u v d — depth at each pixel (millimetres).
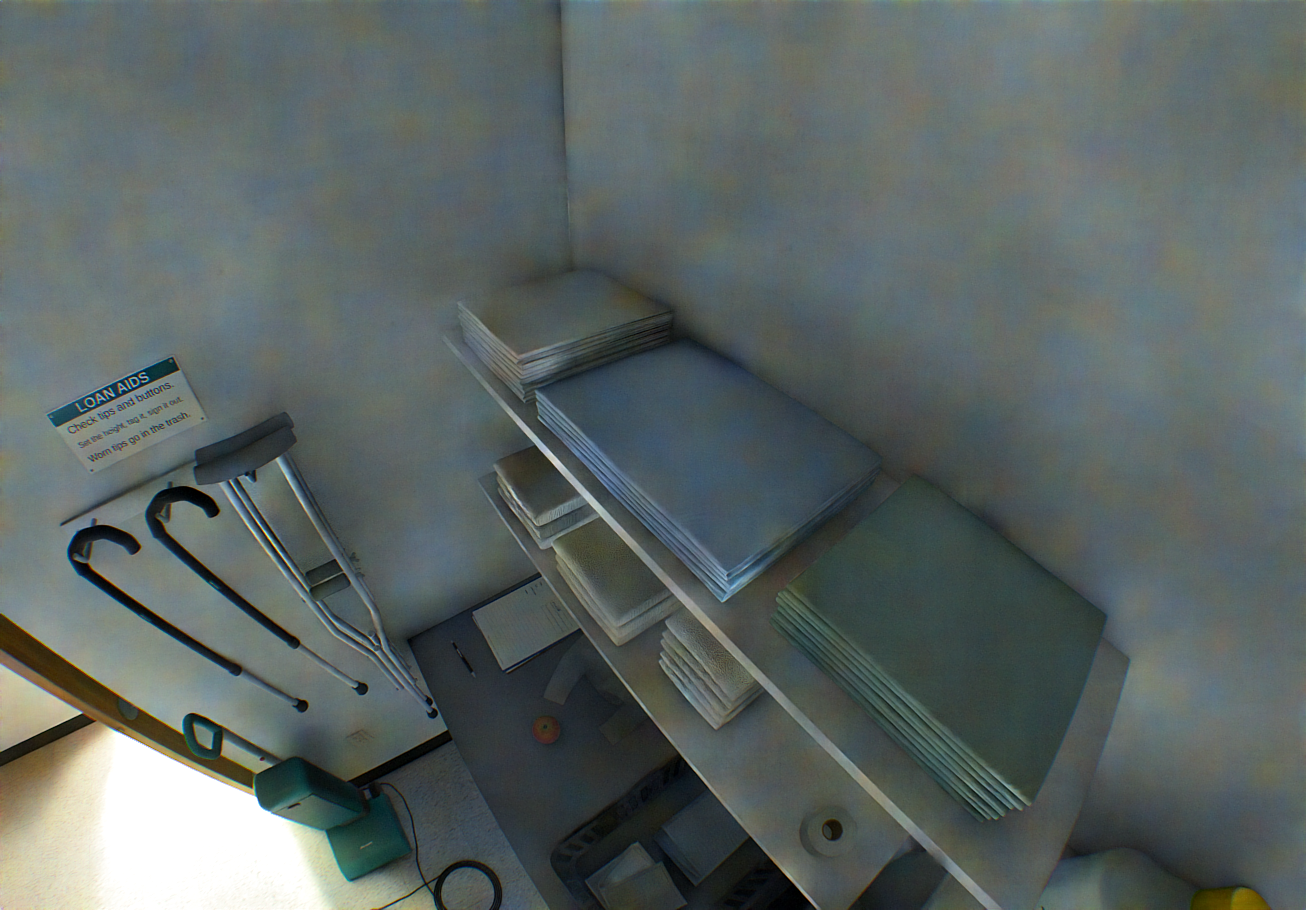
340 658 1205
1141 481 293
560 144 813
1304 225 142
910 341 459
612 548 825
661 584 765
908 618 332
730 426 545
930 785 283
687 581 442
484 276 889
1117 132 216
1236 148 158
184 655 869
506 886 1397
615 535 847
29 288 403
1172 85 172
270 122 516
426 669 1205
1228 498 229
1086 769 263
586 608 825
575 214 895
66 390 500
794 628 376
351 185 647
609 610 735
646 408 571
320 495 921
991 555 372
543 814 934
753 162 522
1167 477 272
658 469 490
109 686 758
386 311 809
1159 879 232
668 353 675
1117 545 326
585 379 621
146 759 1533
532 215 872
